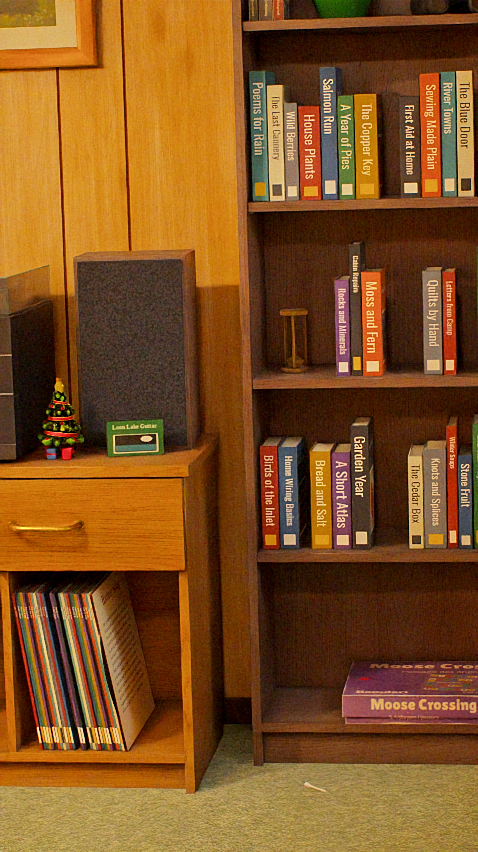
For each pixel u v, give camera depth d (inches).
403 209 166.44
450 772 160.20
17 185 171.38
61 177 170.91
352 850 143.37
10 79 170.21
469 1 155.57
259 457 163.48
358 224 167.06
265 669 165.91
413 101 156.39
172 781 158.15
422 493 160.46
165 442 159.59
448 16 153.61
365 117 156.69
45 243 171.77
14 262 172.32
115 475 153.15
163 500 153.20
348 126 156.92
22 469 153.98
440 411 168.35
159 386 159.02
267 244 168.22
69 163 170.57
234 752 167.10
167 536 153.54
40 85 169.97
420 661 171.07
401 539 164.99
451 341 158.40
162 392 159.06
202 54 167.94
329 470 161.11
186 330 158.73
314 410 169.65
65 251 171.71
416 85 164.93
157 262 157.69
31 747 159.42
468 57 164.11
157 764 158.11
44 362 164.50
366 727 161.80
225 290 170.42
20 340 156.56
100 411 159.63
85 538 154.36
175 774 158.04
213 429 172.18
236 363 171.15
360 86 165.50
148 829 148.99
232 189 169.18
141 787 158.53
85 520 154.17
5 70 170.16
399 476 169.53
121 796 156.69
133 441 157.25
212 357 171.34
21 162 171.06
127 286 158.12
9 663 157.23
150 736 161.48
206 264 170.31
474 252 166.21
